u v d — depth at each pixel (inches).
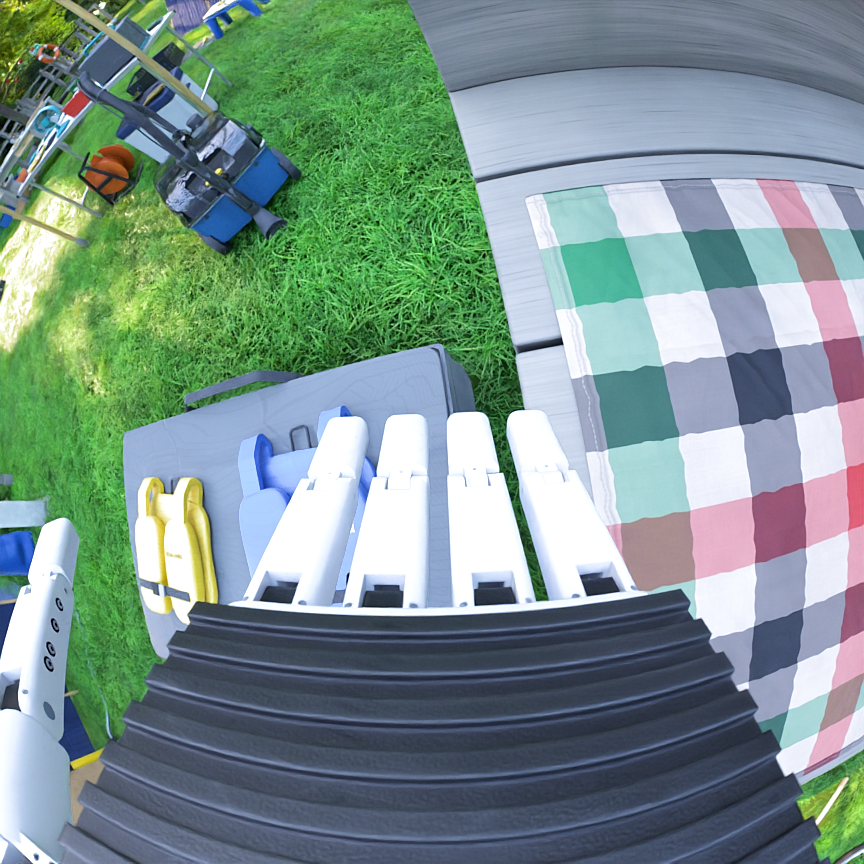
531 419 5.21
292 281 49.04
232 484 36.51
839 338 6.44
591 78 8.70
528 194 9.07
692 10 5.21
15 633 2.02
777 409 7.03
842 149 5.95
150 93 50.02
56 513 66.48
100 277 66.34
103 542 60.37
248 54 63.16
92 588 61.40
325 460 4.65
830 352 6.54
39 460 71.19
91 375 65.14
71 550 3.66
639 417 8.02
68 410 67.24
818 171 6.46
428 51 48.27
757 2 3.64
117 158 63.44
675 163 7.97
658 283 8.04
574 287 8.60
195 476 38.10
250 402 36.51
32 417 73.48
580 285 8.57
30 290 85.88
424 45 49.22
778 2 3.11
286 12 63.74
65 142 103.57
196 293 56.57
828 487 6.43
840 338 6.43
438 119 46.31
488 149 9.45
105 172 60.79
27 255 94.11
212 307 54.18
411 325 45.85
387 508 3.80
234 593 35.80
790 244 6.94
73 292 73.06
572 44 7.74
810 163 6.54
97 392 63.40
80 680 64.30
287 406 35.22
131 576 57.25
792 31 3.97
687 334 7.78
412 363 32.16
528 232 9.02
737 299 7.43
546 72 9.01
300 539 3.41
